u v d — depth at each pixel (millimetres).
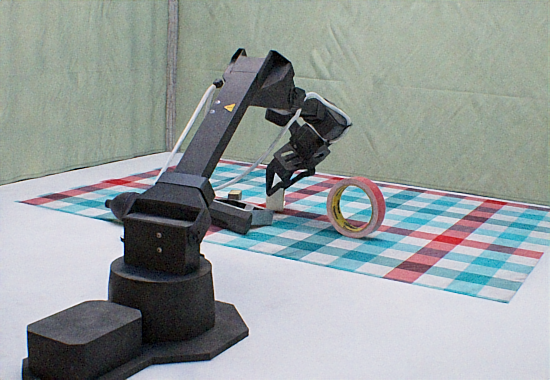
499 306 1066
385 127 1886
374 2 1846
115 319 816
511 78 1721
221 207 1405
